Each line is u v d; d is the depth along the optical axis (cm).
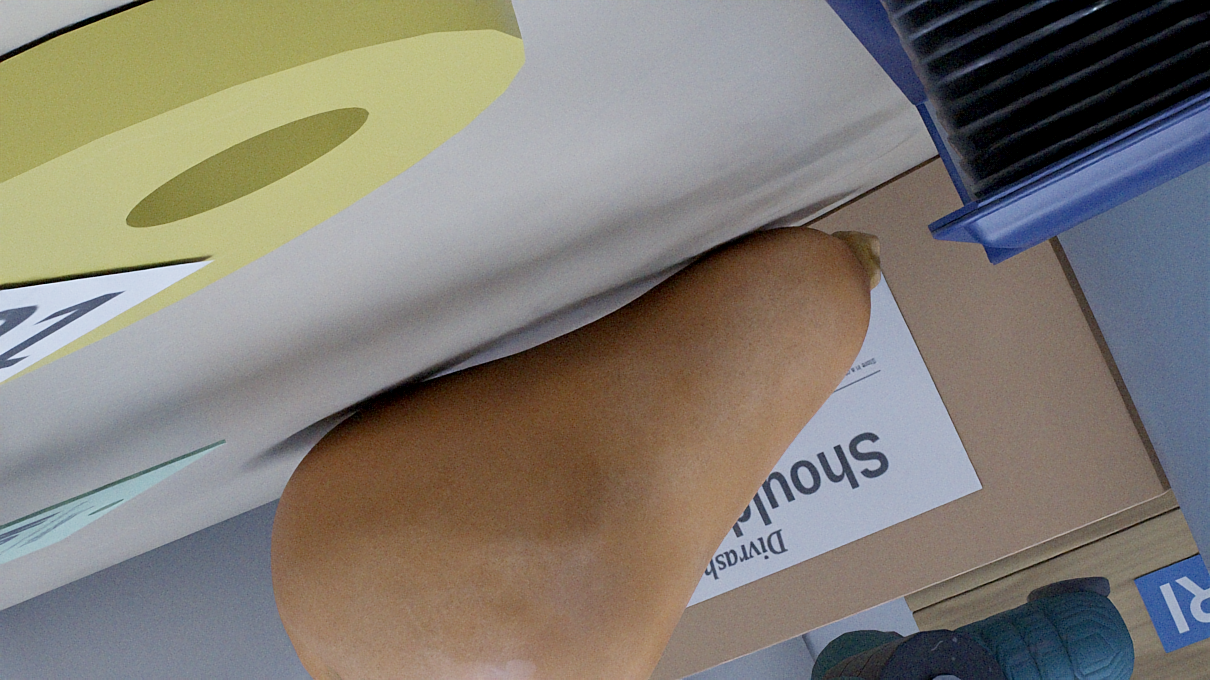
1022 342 39.1
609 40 13.4
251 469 37.0
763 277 35.7
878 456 41.4
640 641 33.3
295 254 16.0
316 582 32.4
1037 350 38.9
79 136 7.9
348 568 32.0
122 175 8.7
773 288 35.6
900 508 41.3
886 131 29.3
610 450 33.3
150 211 10.0
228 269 12.2
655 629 33.7
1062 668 22.5
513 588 31.7
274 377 23.9
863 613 69.5
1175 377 30.6
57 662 47.2
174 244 10.7
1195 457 30.9
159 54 8.0
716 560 44.2
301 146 10.3
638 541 33.2
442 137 11.3
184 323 16.7
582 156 18.0
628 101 16.2
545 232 22.3
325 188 11.2
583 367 34.2
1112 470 38.6
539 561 31.9
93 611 48.6
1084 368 38.4
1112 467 38.5
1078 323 38.3
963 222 11.1
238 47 8.1
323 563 32.3
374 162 11.1
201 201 10.3
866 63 20.7
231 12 8.1
